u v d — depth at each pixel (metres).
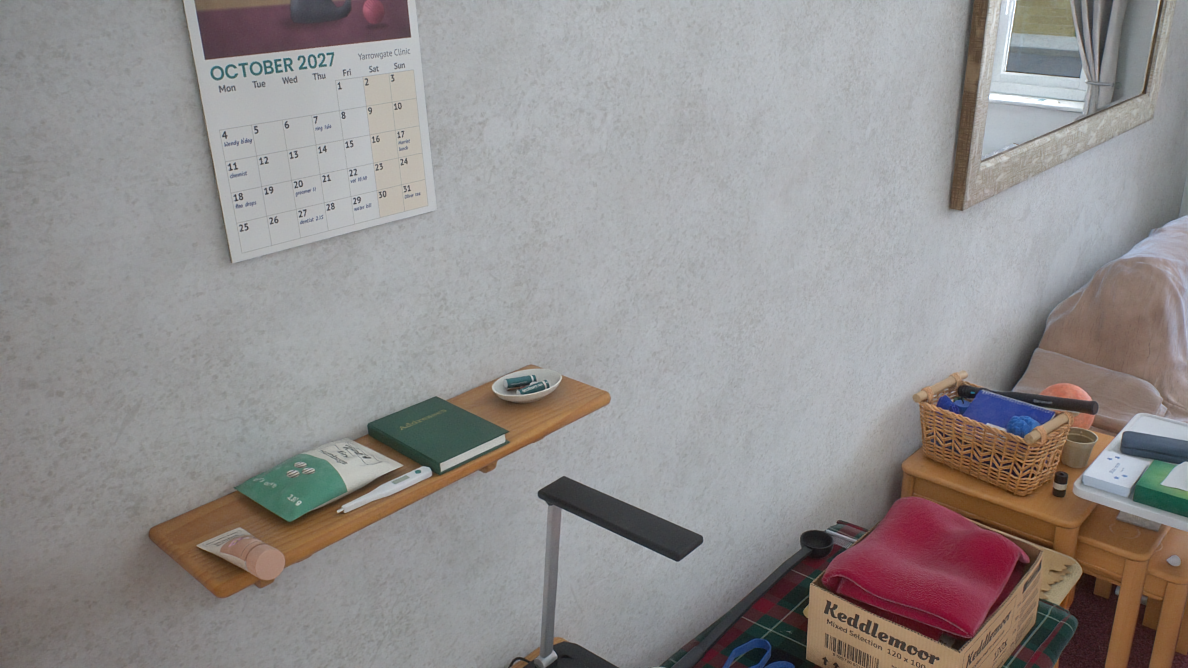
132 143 1.019
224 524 1.125
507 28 1.350
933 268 2.599
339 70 1.168
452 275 1.379
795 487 2.303
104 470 1.076
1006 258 2.984
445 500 1.471
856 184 2.183
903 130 2.290
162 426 1.114
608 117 1.540
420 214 1.314
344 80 1.176
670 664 1.873
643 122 1.604
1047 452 2.439
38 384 1.005
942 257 2.626
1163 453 2.425
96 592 1.102
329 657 1.374
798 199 2.016
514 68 1.376
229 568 1.042
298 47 1.123
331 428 1.287
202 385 1.139
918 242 2.492
